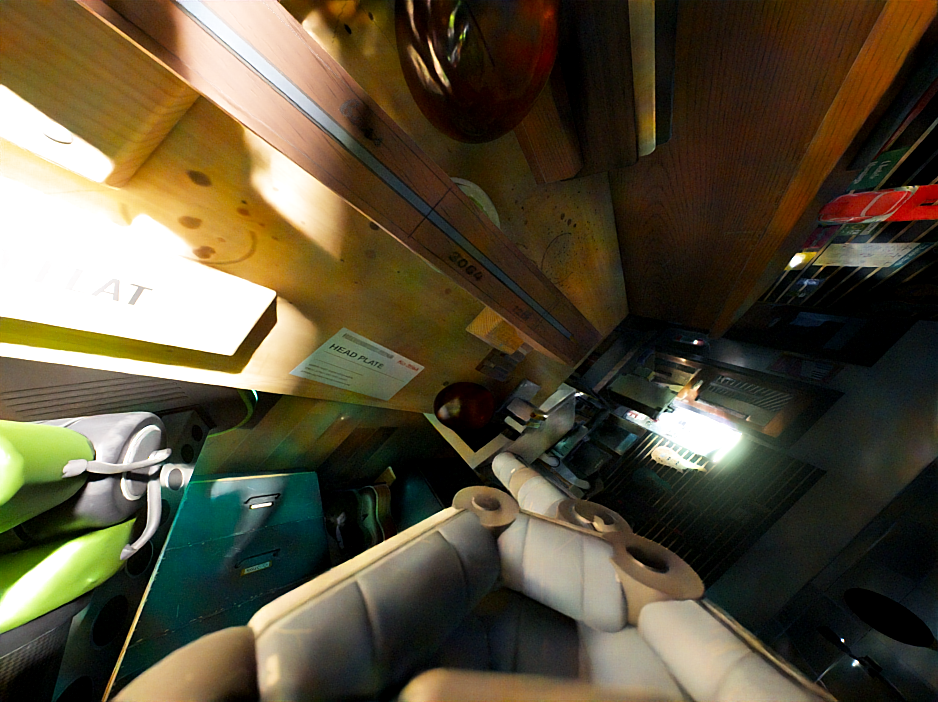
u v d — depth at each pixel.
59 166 0.103
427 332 0.270
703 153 0.226
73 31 0.084
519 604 0.051
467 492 0.063
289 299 0.178
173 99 0.102
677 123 0.215
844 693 1.586
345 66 0.132
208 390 0.672
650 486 3.258
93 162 0.099
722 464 3.062
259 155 0.133
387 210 0.117
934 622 1.517
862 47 0.131
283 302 0.177
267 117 0.088
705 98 0.192
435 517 0.052
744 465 2.954
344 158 0.102
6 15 0.077
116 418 0.161
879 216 0.251
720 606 2.570
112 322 0.123
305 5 0.115
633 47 0.146
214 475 1.059
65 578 0.126
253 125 0.088
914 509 2.115
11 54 0.081
